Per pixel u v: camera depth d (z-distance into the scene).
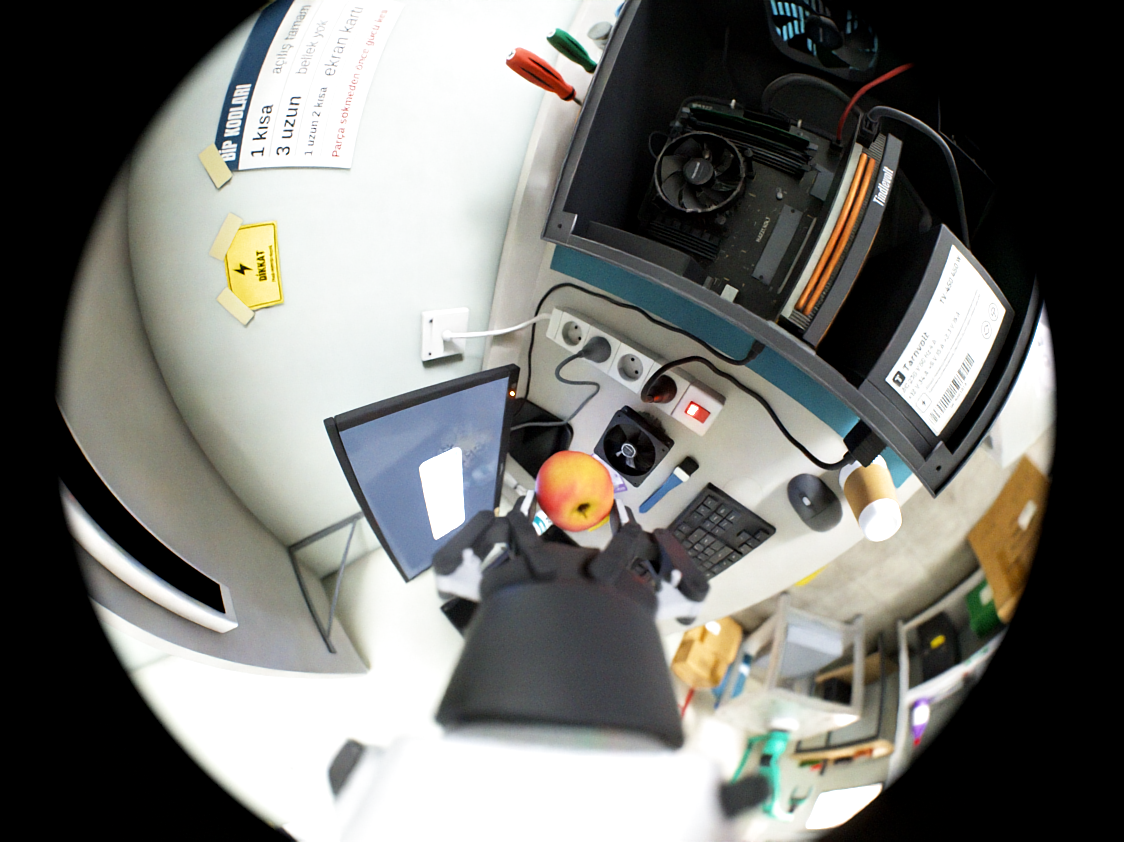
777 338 0.122
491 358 0.483
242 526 0.200
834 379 0.105
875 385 0.095
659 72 0.126
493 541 0.154
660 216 0.254
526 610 0.064
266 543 0.251
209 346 0.136
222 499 0.174
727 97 0.149
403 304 0.313
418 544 0.419
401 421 0.275
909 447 0.076
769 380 0.264
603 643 0.052
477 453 0.424
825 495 0.225
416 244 0.274
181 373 0.114
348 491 0.403
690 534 0.381
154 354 0.078
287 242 0.159
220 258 0.108
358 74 0.088
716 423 0.327
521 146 0.271
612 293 0.364
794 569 0.286
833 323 0.192
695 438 0.354
